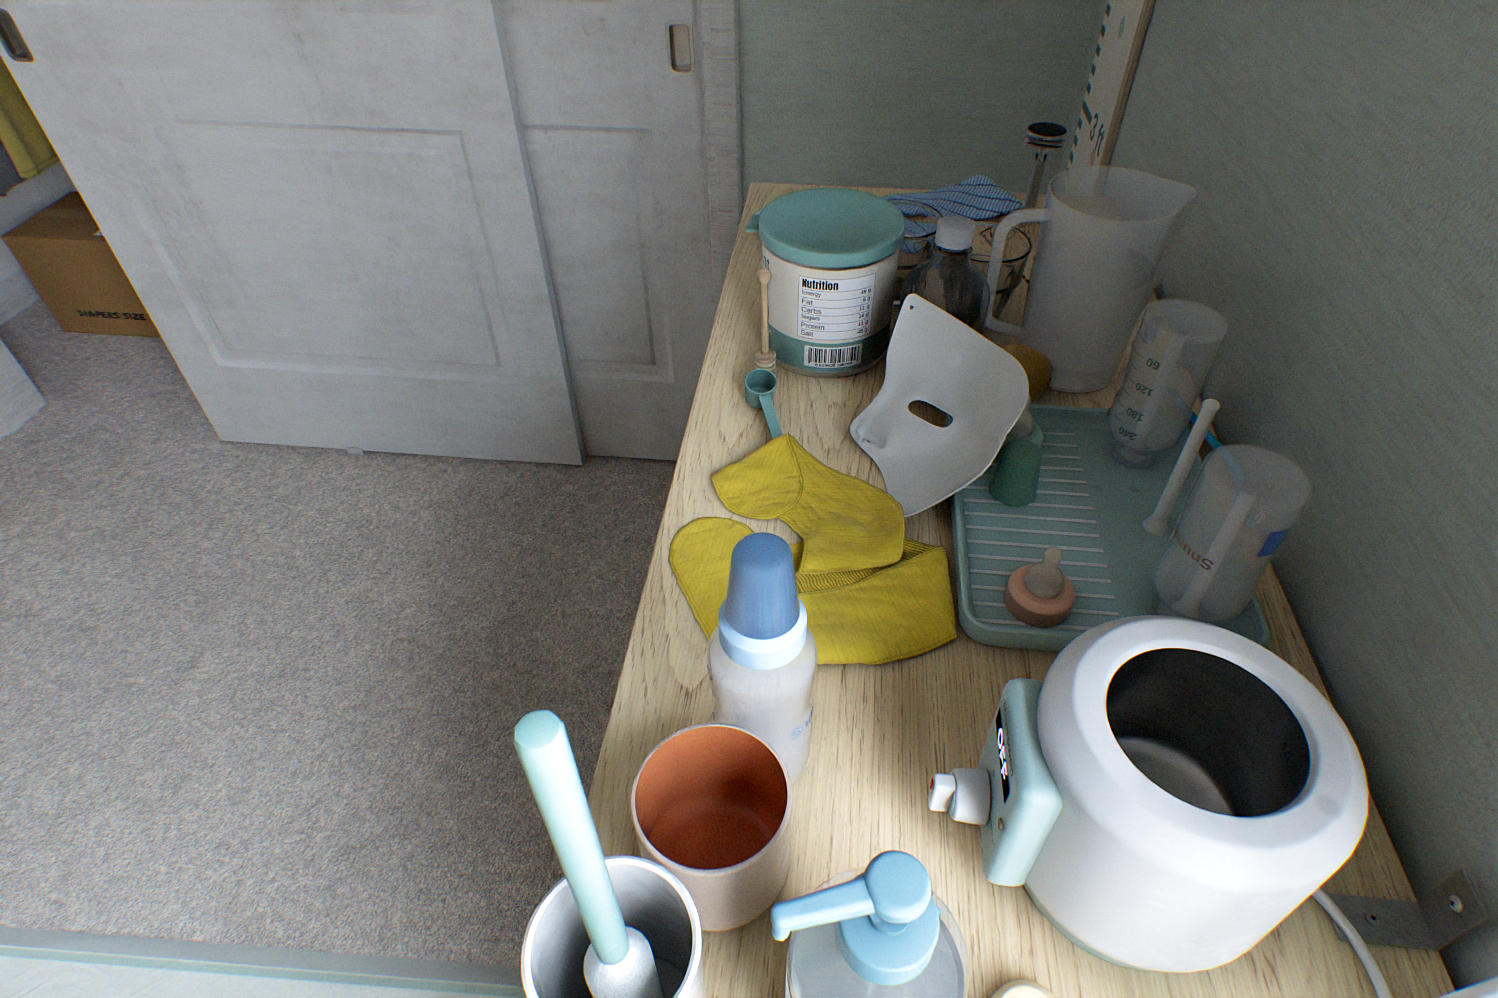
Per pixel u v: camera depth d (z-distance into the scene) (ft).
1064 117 4.547
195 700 5.243
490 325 5.922
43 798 4.785
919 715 1.794
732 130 4.722
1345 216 1.985
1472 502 1.530
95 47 4.868
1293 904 1.192
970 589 2.014
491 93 4.811
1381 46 1.895
